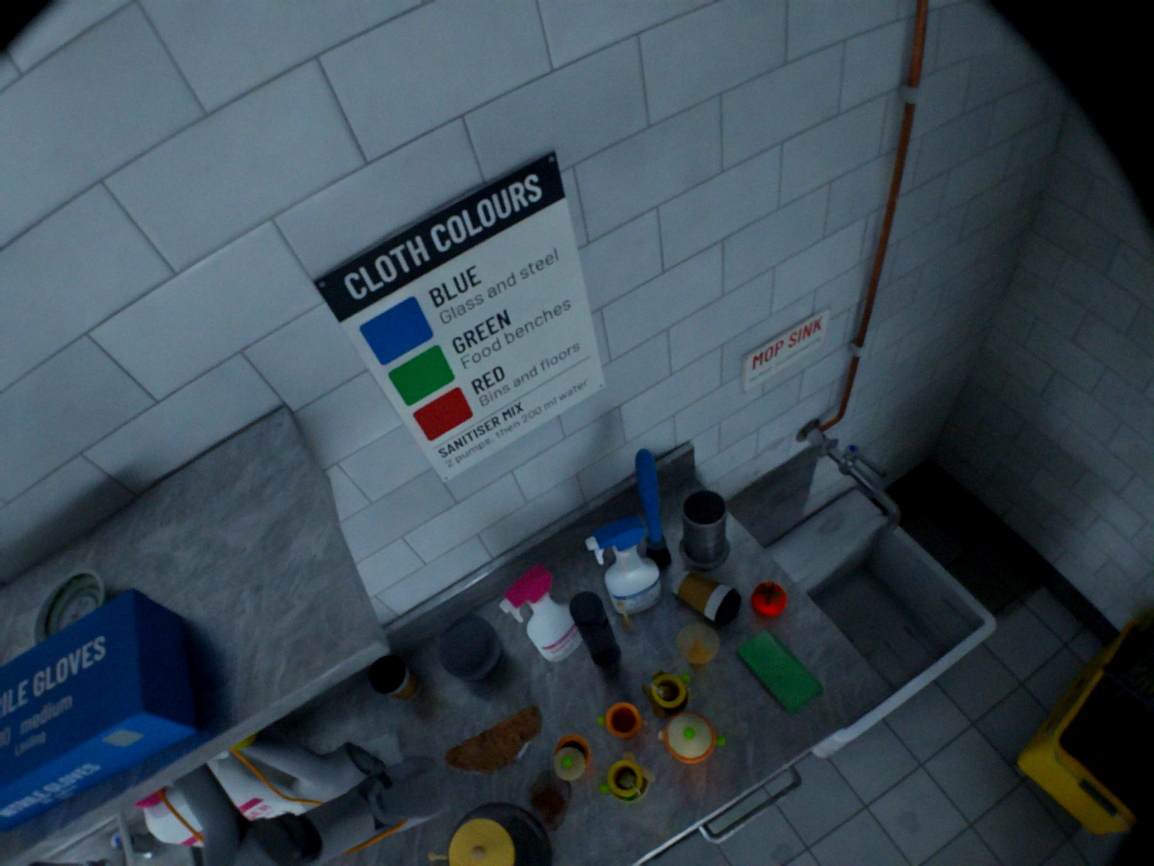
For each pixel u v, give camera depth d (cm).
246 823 60.3
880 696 89.4
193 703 48.5
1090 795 113.3
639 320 83.6
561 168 61.9
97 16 35.2
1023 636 165.2
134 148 43.0
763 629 99.7
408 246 59.4
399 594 103.1
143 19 37.0
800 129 72.1
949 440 179.2
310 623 50.0
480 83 52.0
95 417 56.7
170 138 43.8
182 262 51.0
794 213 82.6
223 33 40.4
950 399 164.6
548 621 95.3
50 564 62.9
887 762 159.2
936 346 135.6
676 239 76.2
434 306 65.8
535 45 51.6
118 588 58.0
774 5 58.1
